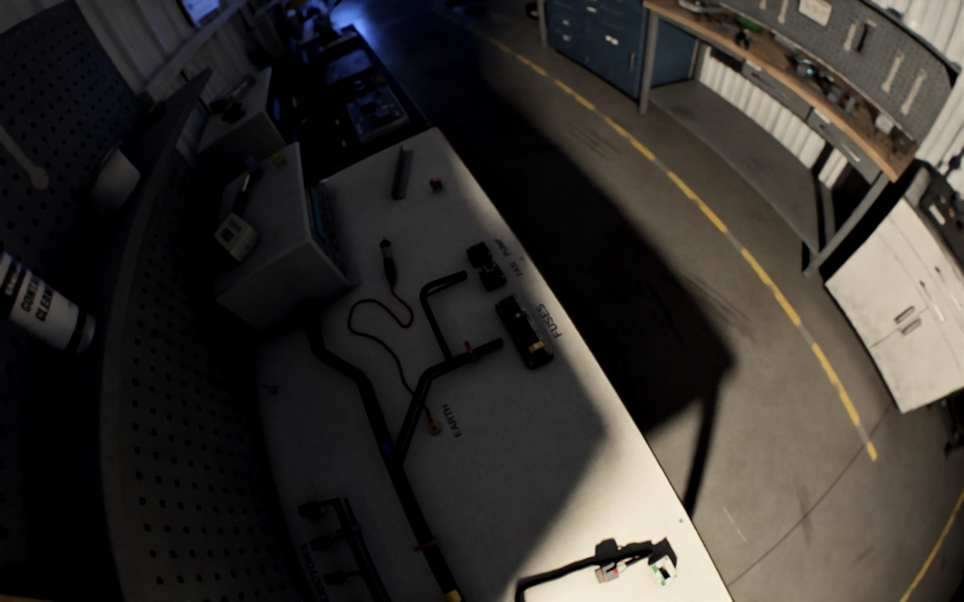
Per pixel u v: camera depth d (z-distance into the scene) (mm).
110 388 186
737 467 1215
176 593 237
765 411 1296
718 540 1085
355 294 789
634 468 545
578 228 1892
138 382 377
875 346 1153
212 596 290
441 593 482
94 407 167
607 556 480
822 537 933
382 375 690
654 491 520
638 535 488
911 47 539
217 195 944
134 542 227
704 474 1236
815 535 952
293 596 445
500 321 709
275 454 634
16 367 149
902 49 614
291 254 626
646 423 1387
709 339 1505
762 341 1447
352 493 585
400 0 4842
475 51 3122
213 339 640
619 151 2141
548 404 622
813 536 953
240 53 1490
